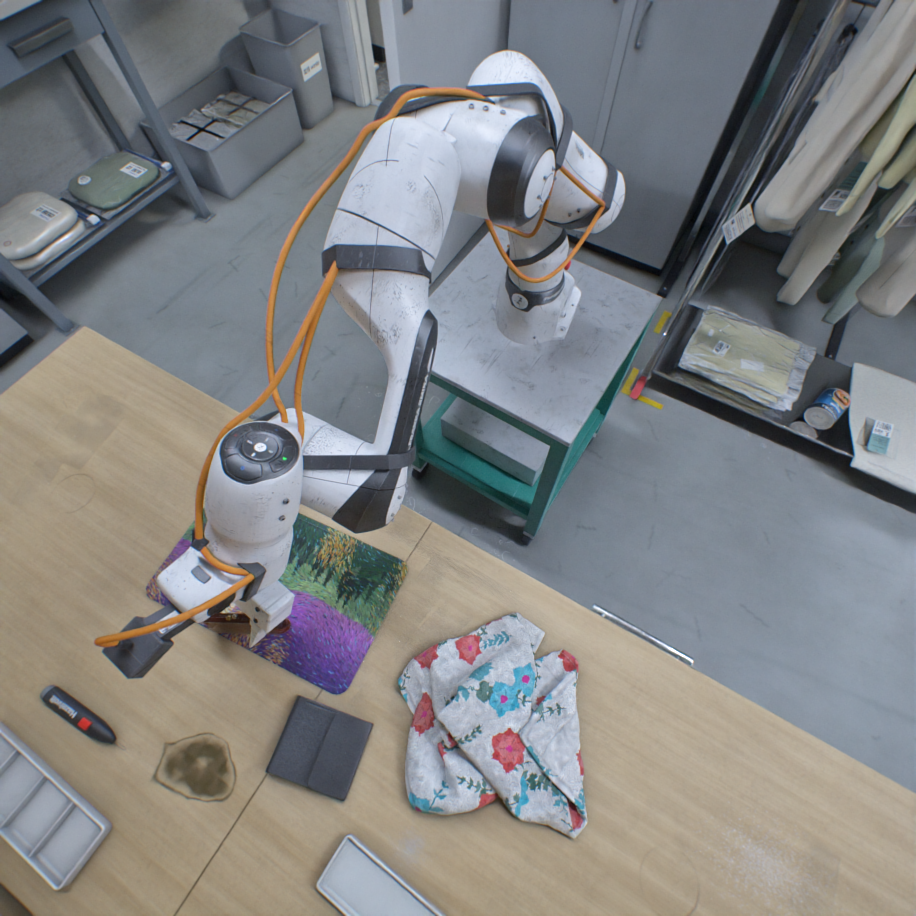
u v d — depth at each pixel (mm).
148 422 871
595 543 1601
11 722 661
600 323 1133
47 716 664
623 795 625
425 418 1814
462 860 595
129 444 851
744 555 1583
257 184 2416
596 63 1587
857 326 2014
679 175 1723
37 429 865
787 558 1579
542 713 645
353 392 1865
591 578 1550
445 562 759
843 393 1615
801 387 1731
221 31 2401
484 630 704
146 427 867
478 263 1219
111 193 1991
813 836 606
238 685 681
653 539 1607
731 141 1972
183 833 607
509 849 600
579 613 725
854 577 1552
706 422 1807
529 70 557
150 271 2149
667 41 1452
